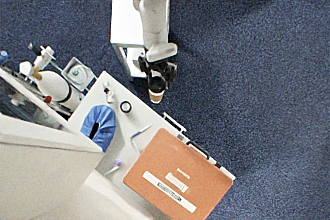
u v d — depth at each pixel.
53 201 0.498
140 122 1.090
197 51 1.793
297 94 1.805
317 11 1.729
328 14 1.729
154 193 0.970
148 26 0.534
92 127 1.098
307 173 1.875
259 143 1.860
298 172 1.877
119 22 1.201
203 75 1.812
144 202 1.135
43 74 1.031
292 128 1.837
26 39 1.827
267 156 1.870
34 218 0.455
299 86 1.797
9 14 1.808
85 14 1.789
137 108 1.082
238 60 1.790
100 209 0.733
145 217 1.012
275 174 1.885
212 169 0.950
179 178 0.959
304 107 1.815
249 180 1.898
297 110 1.819
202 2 1.750
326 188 1.884
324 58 1.767
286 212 1.919
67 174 0.455
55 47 1.826
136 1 1.117
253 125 1.845
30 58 1.843
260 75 1.798
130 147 1.105
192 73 1.814
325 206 1.902
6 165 0.253
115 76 1.837
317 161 1.861
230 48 1.782
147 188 0.969
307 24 1.742
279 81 1.798
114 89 1.076
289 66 1.782
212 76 1.811
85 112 1.093
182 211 0.975
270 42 1.767
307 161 1.864
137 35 1.205
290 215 1.921
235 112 1.838
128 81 1.838
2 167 0.249
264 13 1.744
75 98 1.304
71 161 0.424
